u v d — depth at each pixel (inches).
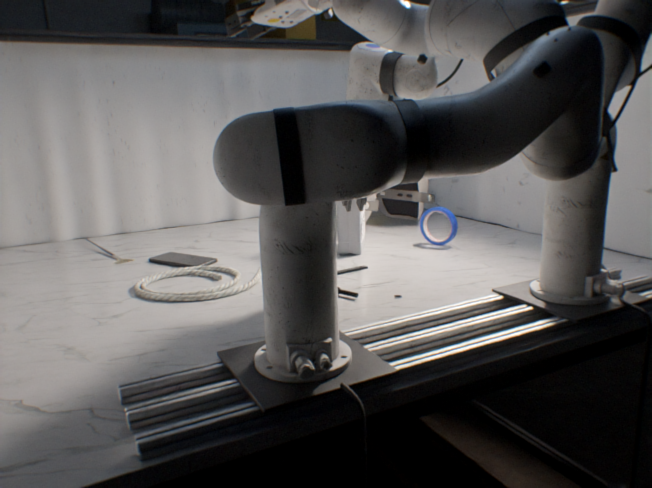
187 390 27.99
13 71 58.41
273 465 25.33
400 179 22.59
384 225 66.42
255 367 27.93
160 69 65.15
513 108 20.46
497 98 20.83
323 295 26.20
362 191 20.81
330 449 76.66
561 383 92.83
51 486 21.04
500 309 37.78
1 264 53.87
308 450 26.09
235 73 69.20
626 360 100.42
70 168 62.79
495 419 67.09
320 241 25.51
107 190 65.12
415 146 21.16
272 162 21.30
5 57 57.83
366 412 26.79
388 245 56.56
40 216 62.24
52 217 62.54
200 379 28.45
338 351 27.98
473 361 30.19
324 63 74.73
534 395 89.26
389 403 27.37
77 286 46.01
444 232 61.67
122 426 24.93
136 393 27.13
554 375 95.64
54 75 60.22
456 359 29.73
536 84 20.12
